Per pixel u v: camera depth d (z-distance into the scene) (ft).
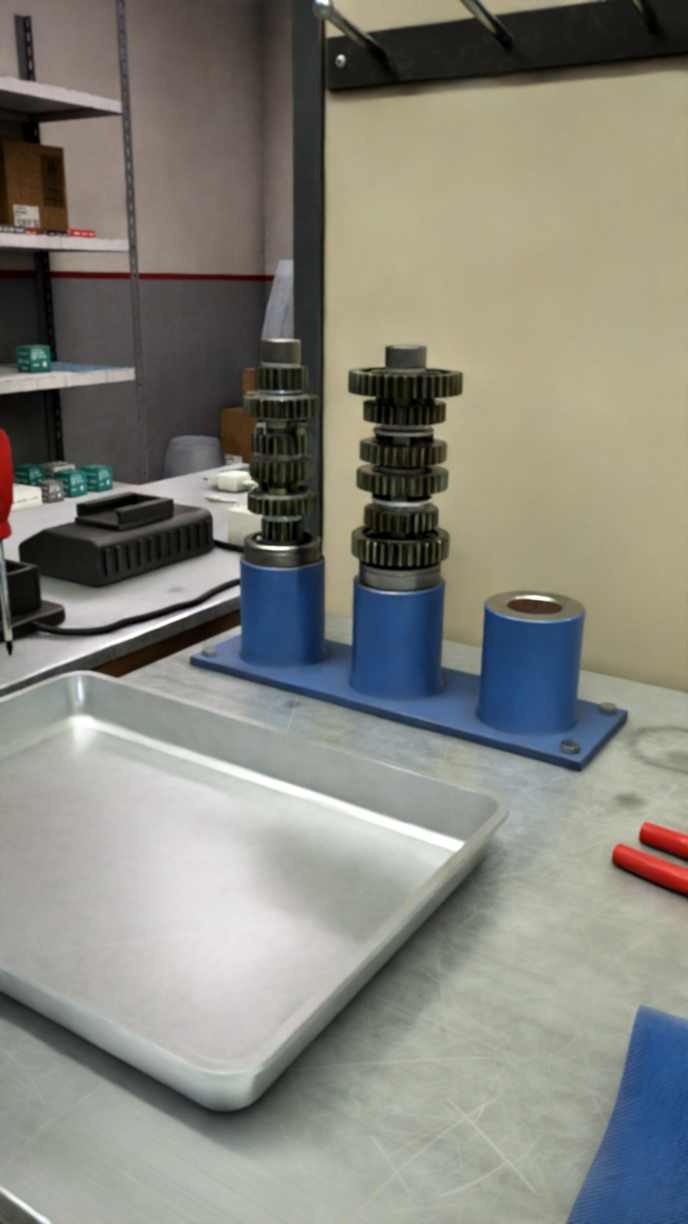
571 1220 1.076
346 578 3.158
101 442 12.514
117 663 2.916
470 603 2.936
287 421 2.506
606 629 2.725
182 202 12.953
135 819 1.938
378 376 2.210
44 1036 1.386
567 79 2.416
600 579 2.698
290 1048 1.295
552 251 2.542
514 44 2.446
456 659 2.792
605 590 2.698
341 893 1.714
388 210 2.758
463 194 2.630
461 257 2.678
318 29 2.712
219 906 1.673
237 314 14.271
